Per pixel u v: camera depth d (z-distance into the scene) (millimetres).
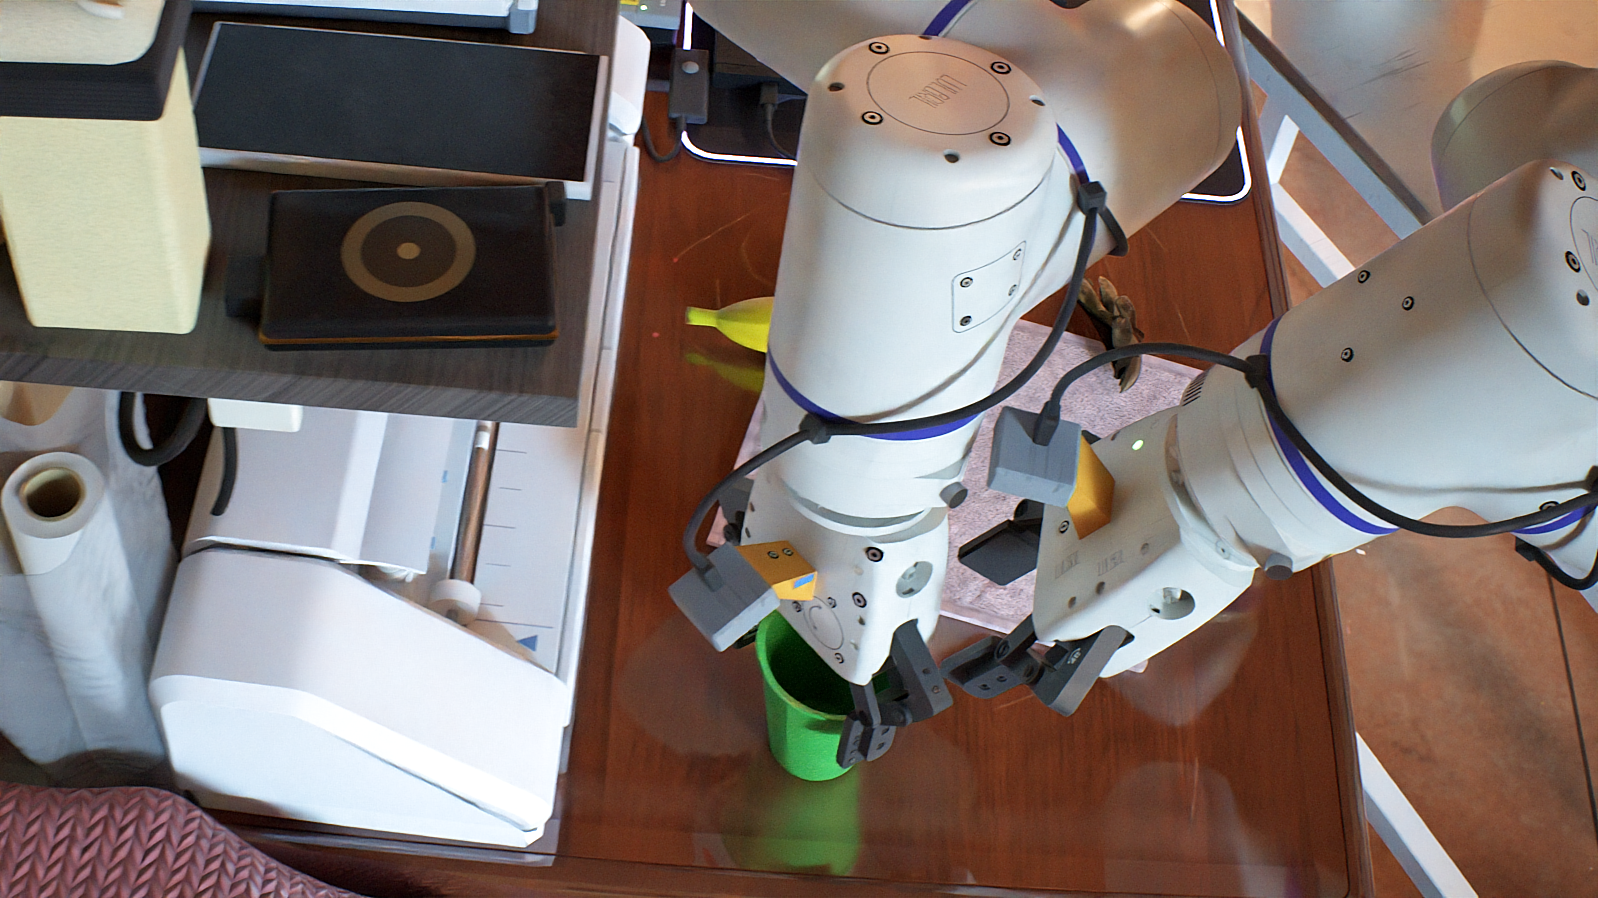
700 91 1408
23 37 631
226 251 775
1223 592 845
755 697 1138
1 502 975
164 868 944
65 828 954
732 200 1364
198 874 943
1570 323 679
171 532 1197
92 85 643
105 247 709
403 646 1002
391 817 1058
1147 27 900
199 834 959
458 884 1076
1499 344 700
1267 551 804
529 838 1063
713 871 1074
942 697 944
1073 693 886
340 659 975
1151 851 1080
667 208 1358
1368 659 2026
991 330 829
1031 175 777
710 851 1080
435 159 791
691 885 1071
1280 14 1587
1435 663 2022
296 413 810
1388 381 738
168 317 739
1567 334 681
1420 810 1919
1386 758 1955
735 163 1382
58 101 649
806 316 839
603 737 1121
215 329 752
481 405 743
